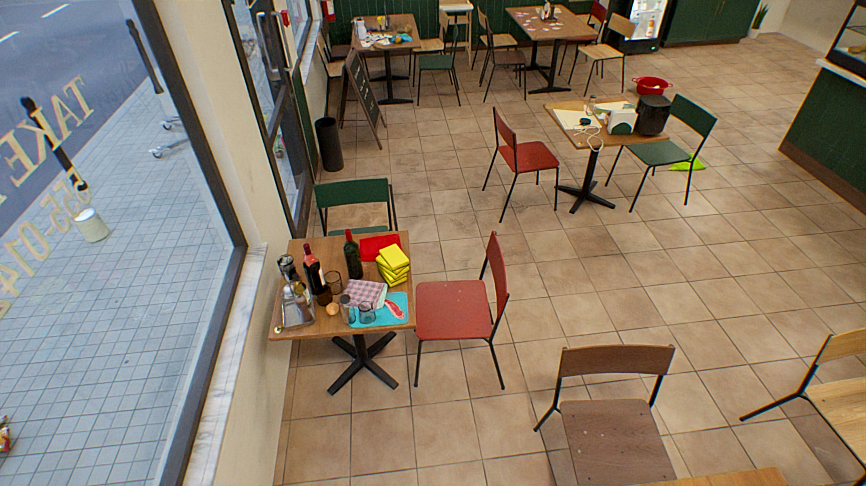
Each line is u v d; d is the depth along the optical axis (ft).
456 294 8.317
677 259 10.912
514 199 12.911
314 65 16.048
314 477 7.372
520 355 9.015
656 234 11.615
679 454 7.474
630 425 6.372
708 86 18.317
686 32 21.154
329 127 13.257
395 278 7.053
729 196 12.739
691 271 10.599
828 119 12.725
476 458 7.532
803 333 9.195
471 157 14.681
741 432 7.713
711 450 7.504
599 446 6.165
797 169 13.663
